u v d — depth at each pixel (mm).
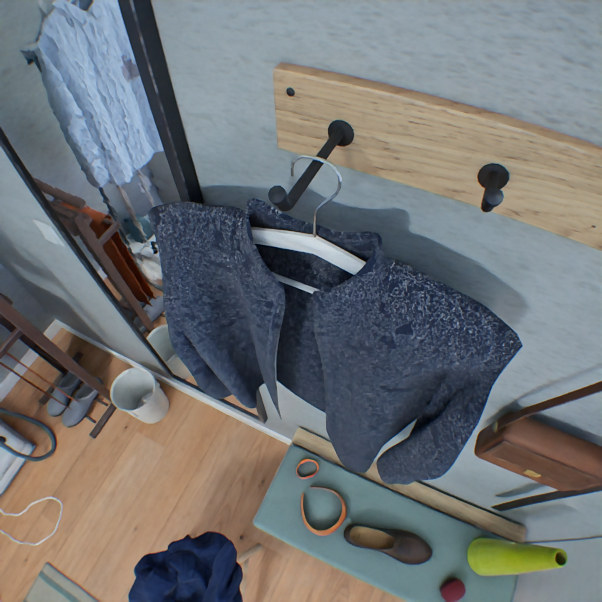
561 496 761
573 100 265
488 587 1091
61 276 1318
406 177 372
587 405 556
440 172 351
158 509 1640
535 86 272
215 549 1163
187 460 1761
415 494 1296
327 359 611
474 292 483
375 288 407
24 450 1691
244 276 483
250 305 514
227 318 684
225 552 1106
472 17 254
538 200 326
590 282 387
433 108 306
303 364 791
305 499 1256
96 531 1580
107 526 1593
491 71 279
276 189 276
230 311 668
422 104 308
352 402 663
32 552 1513
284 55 345
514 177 320
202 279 570
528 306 458
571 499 880
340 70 334
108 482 1699
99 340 1956
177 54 392
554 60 251
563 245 370
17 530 1560
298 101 357
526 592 1252
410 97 310
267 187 500
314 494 1264
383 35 294
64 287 1422
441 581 1109
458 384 504
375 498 1254
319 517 1225
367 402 591
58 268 1255
